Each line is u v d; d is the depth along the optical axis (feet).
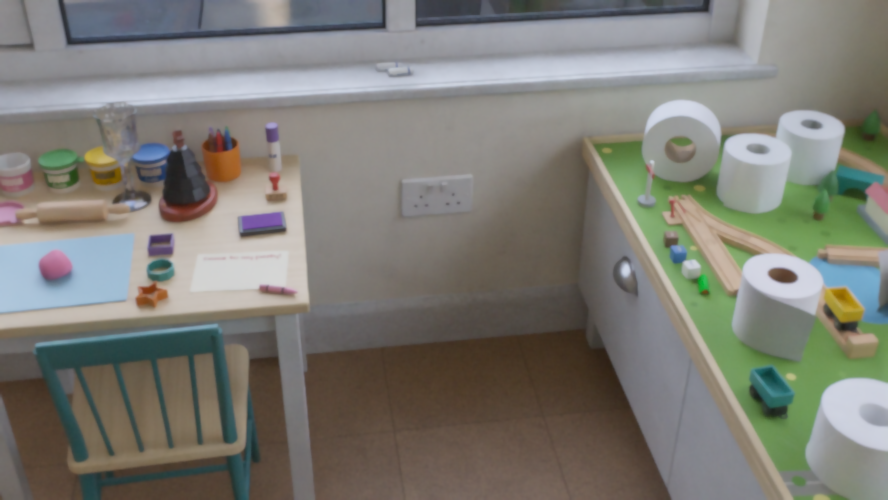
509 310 7.442
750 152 5.950
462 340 7.524
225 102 6.202
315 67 6.585
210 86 6.342
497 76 6.484
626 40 6.870
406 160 6.682
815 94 6.861
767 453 4.393
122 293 5.218
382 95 6.327
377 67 6.514
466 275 7.271
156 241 5.615
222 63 6.543
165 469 6.450
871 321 5.156
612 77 6.500
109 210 5.775
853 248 5.639
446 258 7.163
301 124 6.428
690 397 5.240
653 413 5.852
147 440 5.377
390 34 6.602
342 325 7.294
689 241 5.750
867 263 5.546
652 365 5.802
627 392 6.321
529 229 7.130
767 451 4.403
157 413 5.546
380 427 6.770
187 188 5.782
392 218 6.914
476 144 6.692
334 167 6.632
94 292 5.224
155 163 6.009
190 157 5.760
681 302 5.219
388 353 7.397
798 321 4.749
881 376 4.810
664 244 5.702
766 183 5.899
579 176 6.947
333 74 6.497
